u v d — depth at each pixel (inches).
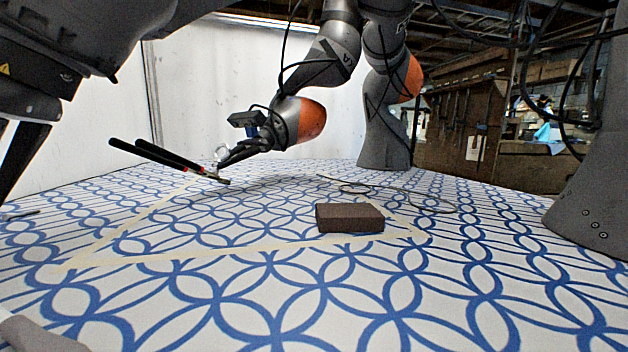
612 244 10.95
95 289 7.96
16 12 6.57
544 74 158.89
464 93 71.98
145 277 8.70
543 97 86.20
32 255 9.93
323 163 43.11
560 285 8.83
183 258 10.06
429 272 9.51
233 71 42.68
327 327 6.68
